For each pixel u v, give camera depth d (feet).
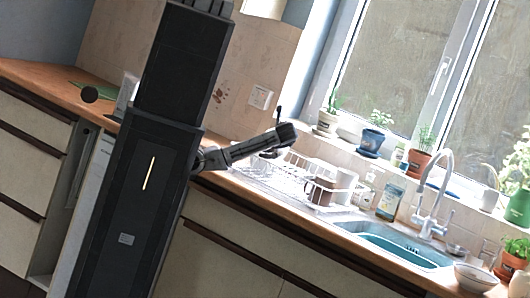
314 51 17.023
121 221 13.224
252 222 14.663
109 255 13.294
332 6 16.952
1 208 16.759
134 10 18.066
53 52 18.151
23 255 16.534
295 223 14.267
